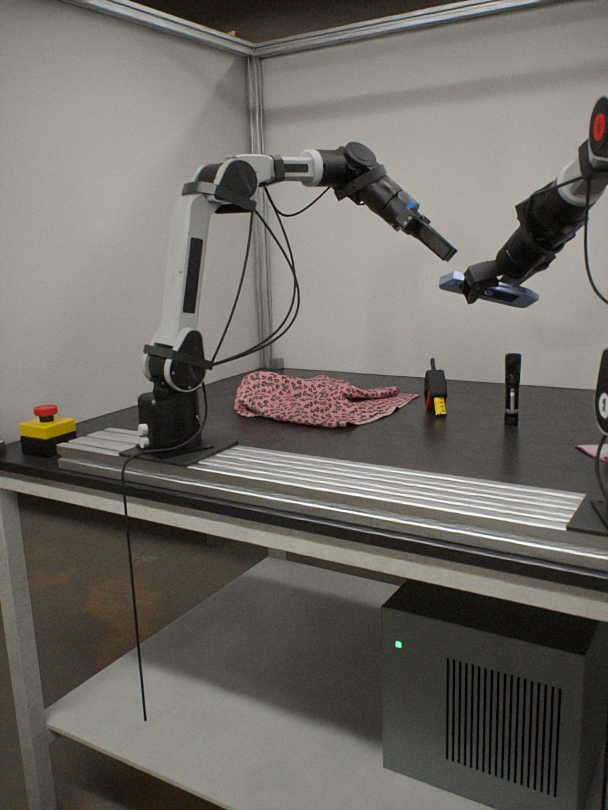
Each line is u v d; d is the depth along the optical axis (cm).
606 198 153.0
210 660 162.5
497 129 161.4
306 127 185.0
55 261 141.8
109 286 154.2
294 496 97.2
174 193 168.7
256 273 198.3
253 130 190.4
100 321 152.9
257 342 202.2
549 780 111.8
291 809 119.5
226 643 169.1
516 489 91.4
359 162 120.3
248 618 179.8
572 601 79.6
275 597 189.7
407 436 131.1
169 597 241.0
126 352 160.0
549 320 164.1
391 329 184.5
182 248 106.0
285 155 189.7
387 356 186.6
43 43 135.3
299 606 184.6
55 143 139.4
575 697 106.9
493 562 82.4
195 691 151.6
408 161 173.2
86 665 204.0
